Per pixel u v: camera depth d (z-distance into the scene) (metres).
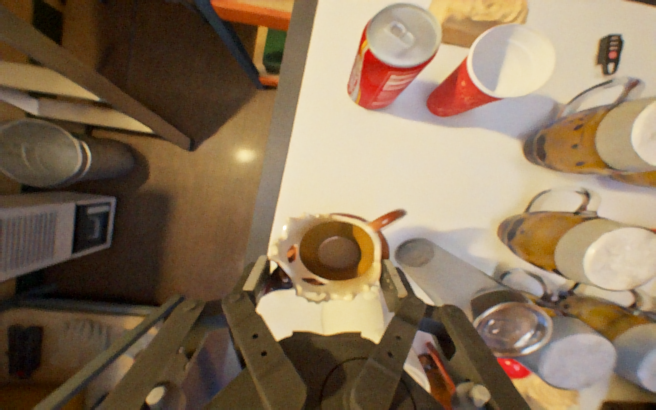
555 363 0.226
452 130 0.309
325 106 0.293
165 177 1.000
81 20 0.891
